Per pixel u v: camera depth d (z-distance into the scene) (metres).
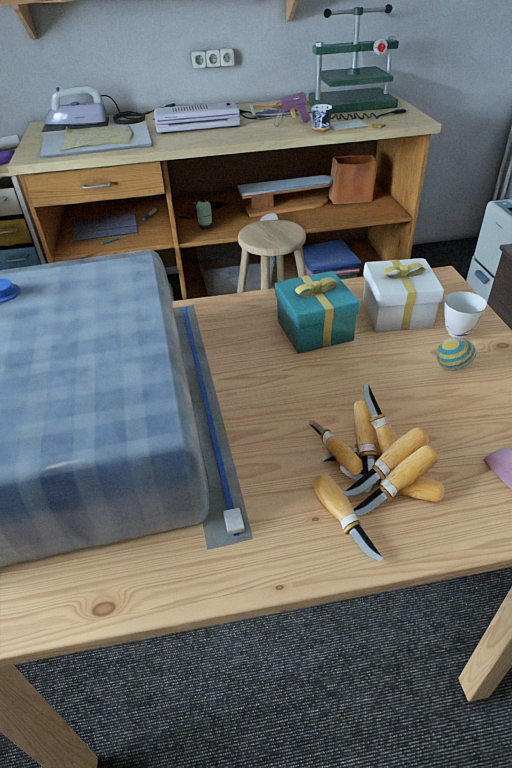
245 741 1.326
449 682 1.410
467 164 2.983
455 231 3.258
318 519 0.803
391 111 2.320
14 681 0.905
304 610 1.571
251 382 1.046
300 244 2.062
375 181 2.851
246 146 2.108
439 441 0.912
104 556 0.770
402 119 2.262
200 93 2.507
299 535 0.784
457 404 0.978
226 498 0.830
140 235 2.464
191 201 2.741
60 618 0.703
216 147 2.090
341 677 1.429
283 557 0.758
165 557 0.765
